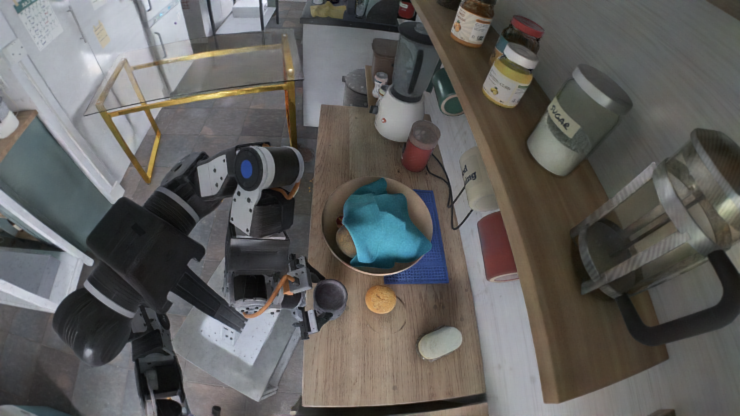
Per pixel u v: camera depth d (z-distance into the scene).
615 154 0.322
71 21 1.029
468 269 0.764
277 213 0.389
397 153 0.975
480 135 0.369
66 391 1.002
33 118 0.934
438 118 1.037
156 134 2.037
